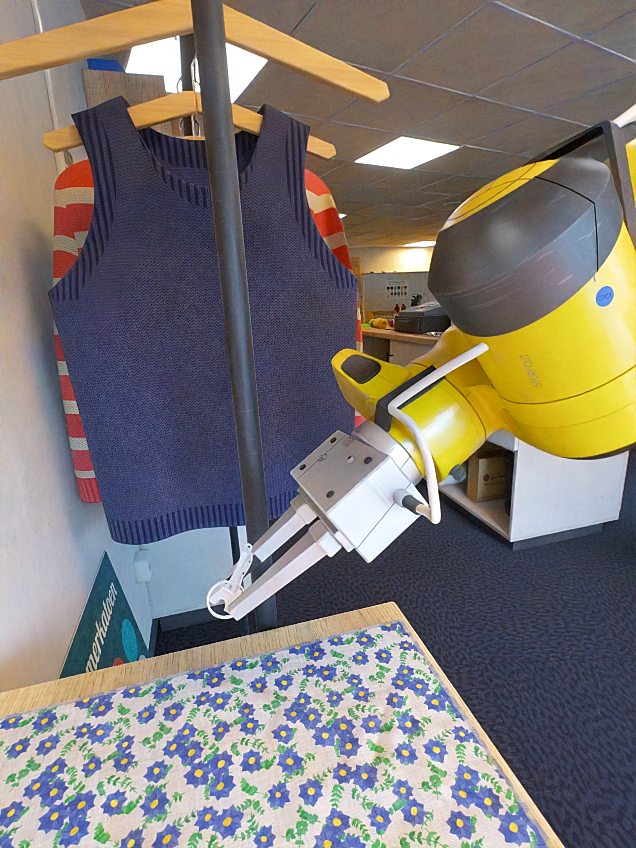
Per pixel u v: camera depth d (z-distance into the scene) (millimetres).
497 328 234
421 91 2475
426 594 1717
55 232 738
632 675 1310
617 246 212
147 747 354
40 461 715
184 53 647
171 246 635
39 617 640
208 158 367
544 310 217
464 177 4302
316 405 758
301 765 334
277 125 643
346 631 470
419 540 2105
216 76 347
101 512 1052
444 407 311
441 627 1541
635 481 2623
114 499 707
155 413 688
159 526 725
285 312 706
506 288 215
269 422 740
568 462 1877
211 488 743
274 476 767
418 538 2123
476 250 218
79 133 581
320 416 764
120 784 328
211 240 644
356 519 289
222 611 1637
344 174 3991
